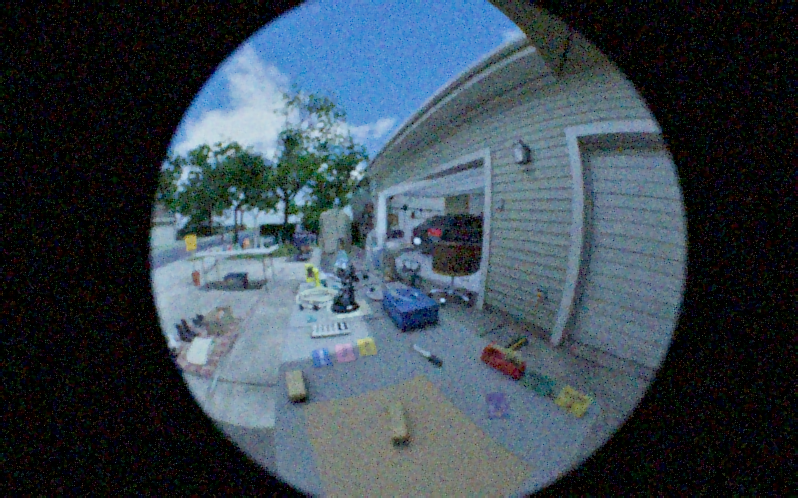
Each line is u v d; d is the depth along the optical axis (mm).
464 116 2483
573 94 973
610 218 1110
